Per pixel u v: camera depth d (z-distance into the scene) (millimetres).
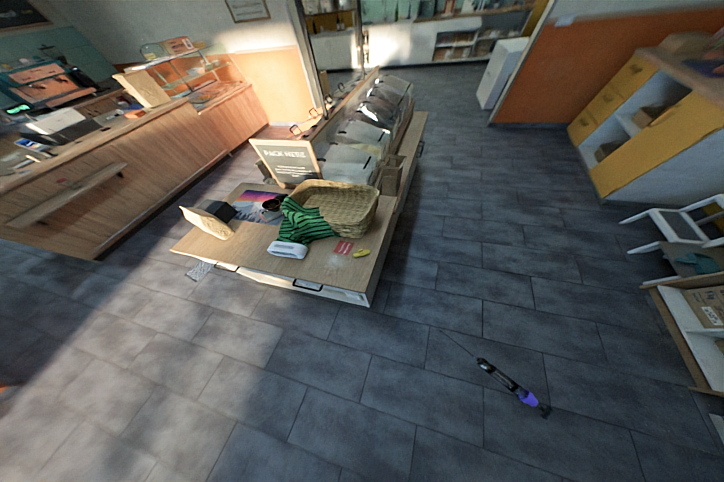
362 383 1185
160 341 1466
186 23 2521
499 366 1164
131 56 3089
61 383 1365
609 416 997
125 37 2853
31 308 1767
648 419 976
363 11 4444
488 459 954
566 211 1778
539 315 1302
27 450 1164
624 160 1604
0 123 2546
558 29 1858
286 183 1082
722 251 1233
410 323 1357
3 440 1206
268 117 3503
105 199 1913
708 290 1101
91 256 1920
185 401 1226
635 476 879
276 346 1360
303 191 908
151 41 2818
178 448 1098
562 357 1158
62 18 2793
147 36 2770
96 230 1909
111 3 2518
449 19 4166
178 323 1536
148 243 2109
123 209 2050
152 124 2097
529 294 1387
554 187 1968
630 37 1802
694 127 1227
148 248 2064
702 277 1077
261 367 1293
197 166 2617
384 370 1212
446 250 1670
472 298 1412
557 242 1604
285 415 1134
